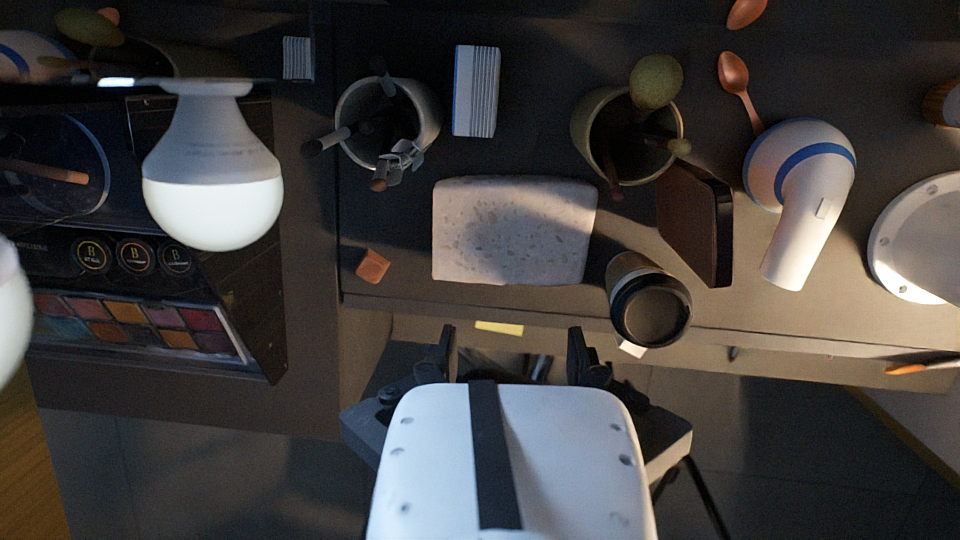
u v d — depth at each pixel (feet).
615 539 0.481
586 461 0.575
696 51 1.434
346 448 5.732
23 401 0.695
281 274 1.769
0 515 0.680
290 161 1.641
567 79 1.488
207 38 0.508
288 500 6.072
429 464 0.578
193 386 1.976
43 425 5.995
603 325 1.753
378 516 0.524
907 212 1.500
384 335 2.641
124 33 0.401
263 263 1.625
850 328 1.671
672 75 0.959
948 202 1.429
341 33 1.498
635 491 0.542
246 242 0.661
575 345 0.885
